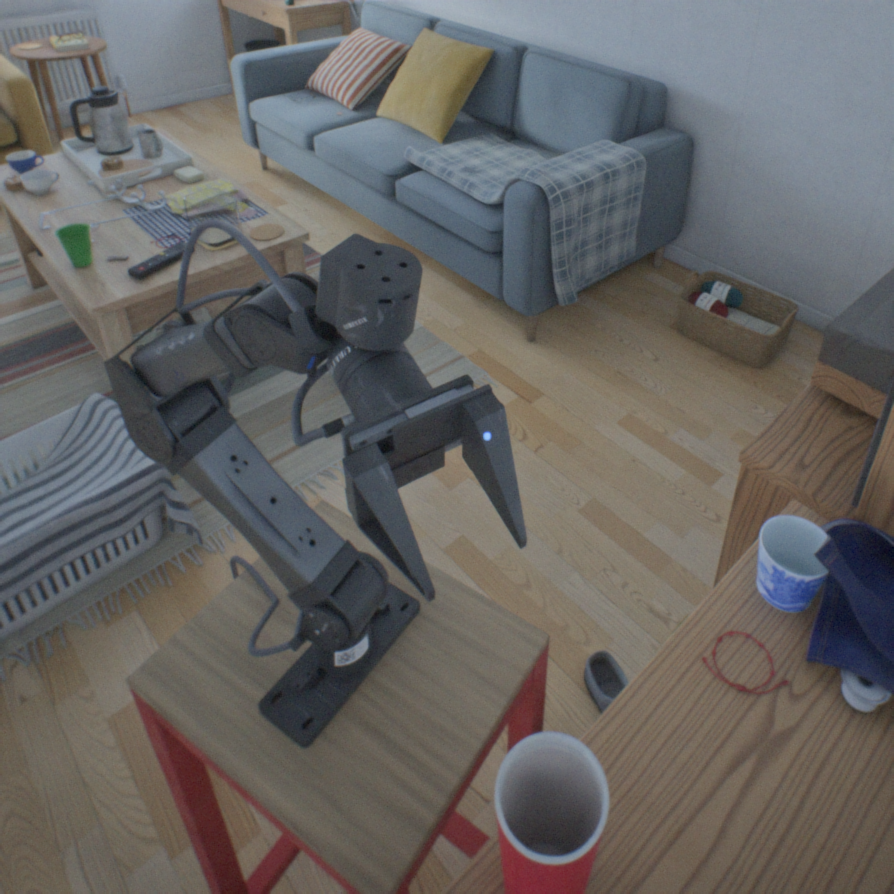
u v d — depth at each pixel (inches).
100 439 71.39
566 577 69.97
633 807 27.20
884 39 87.93
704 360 99.66
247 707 31.26
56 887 48.56
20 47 143.53
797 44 95.78
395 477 21.51
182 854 50.32
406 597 35.53
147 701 31.68
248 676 32.39
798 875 25.57
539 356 99.26
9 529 63.96
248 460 30.23
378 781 29.00
